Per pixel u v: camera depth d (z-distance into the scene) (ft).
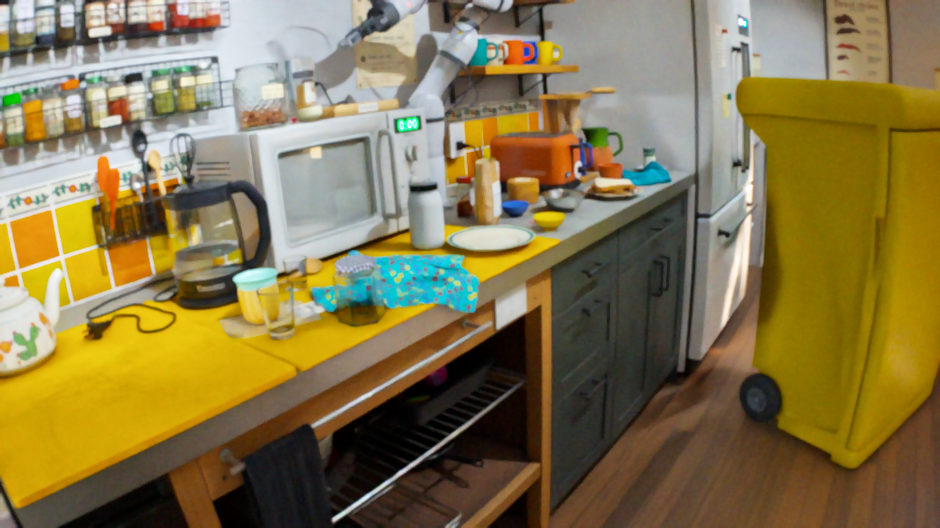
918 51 9.108
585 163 6.906
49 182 3.466
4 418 2.126
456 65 5.699
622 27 7.407
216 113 4.541
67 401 2.318
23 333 2.552
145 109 3.798
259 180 3.765
